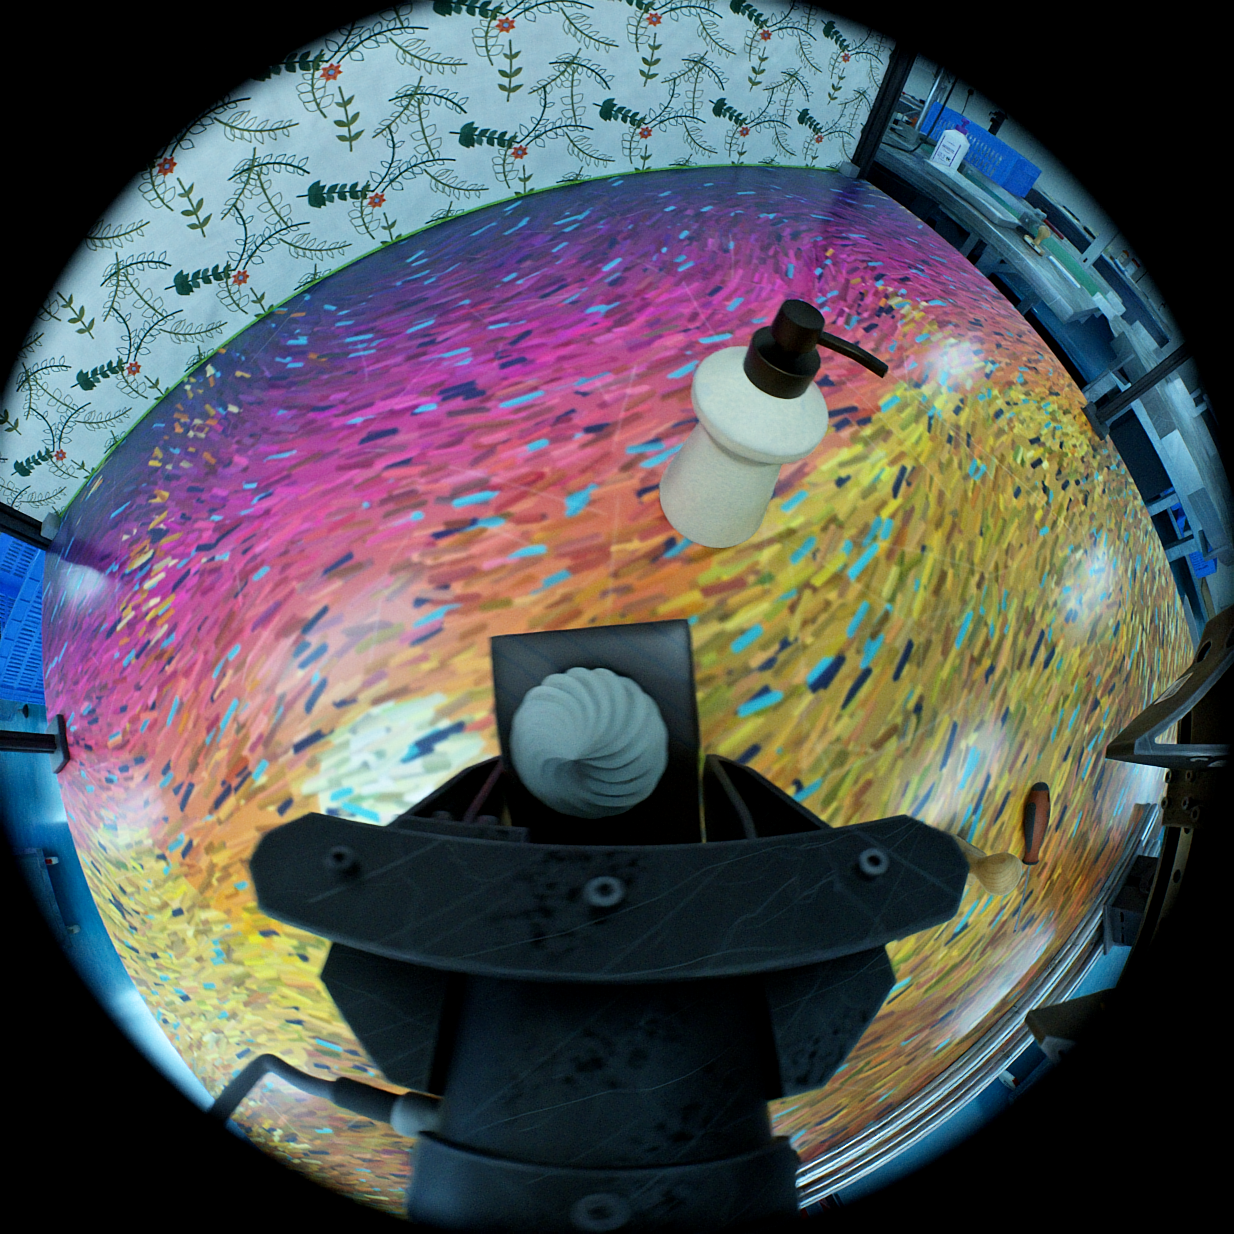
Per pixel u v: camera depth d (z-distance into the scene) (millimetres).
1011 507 314
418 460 308
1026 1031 175
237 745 257
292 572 288
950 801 255
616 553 293
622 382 326
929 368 349
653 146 387
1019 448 333
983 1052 170
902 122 490
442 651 277
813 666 278
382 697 270
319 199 273
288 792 252
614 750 86
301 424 319
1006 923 224
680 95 305
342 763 259
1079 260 500
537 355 332
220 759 254
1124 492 337
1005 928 223
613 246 373
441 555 292
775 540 297
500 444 311
